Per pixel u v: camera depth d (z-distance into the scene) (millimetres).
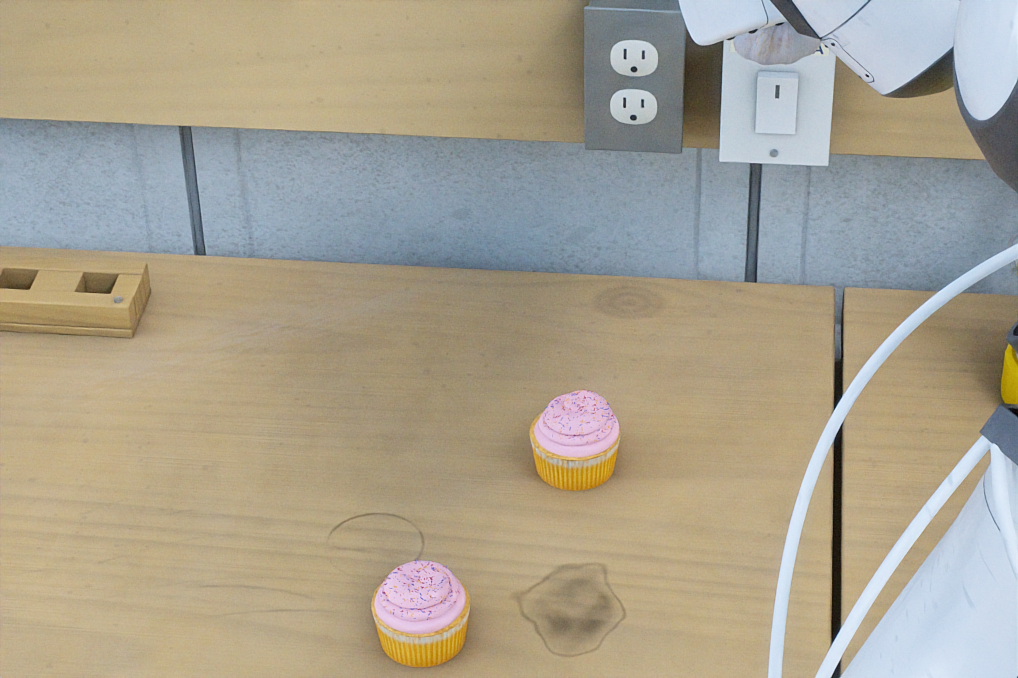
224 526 1602
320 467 1650
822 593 1537
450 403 1705
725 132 1679
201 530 1599
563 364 1739
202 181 1898
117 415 1701
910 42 1177
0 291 1778
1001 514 857
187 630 1521
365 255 1923
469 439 1671
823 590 1539
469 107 1748
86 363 1752
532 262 1908
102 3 1730
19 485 1641
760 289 1811
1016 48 789
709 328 1772
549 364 1740
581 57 1712
